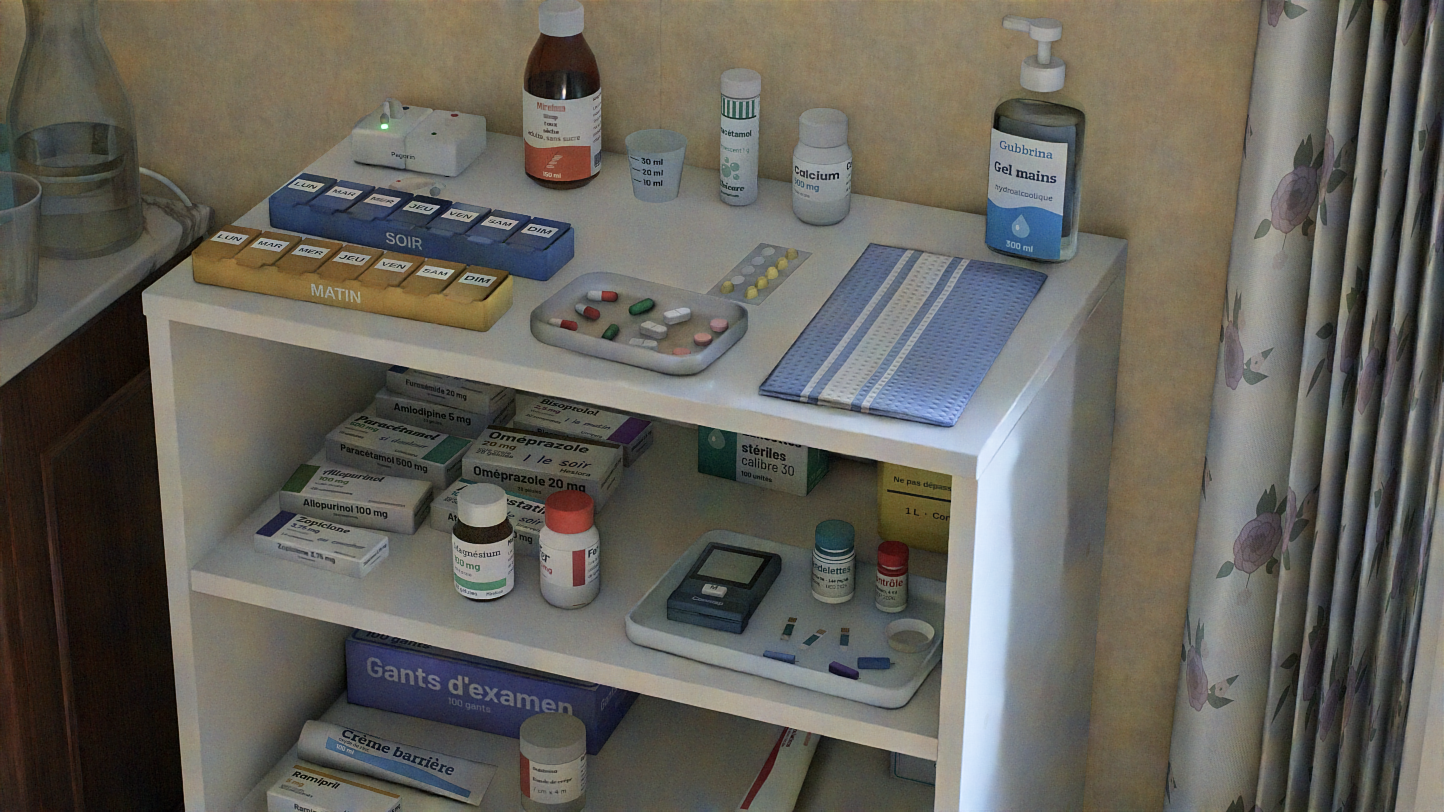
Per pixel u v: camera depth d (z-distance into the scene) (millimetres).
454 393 2431
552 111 2289
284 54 2487
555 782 2371
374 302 2129
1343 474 2150
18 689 2418
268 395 2327
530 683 2458
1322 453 2148
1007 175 2187
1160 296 2291
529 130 2308
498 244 2183
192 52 2519
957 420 2007
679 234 2256
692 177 2347
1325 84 2016
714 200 2310
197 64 2522
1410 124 2015
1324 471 2100
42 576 2421
